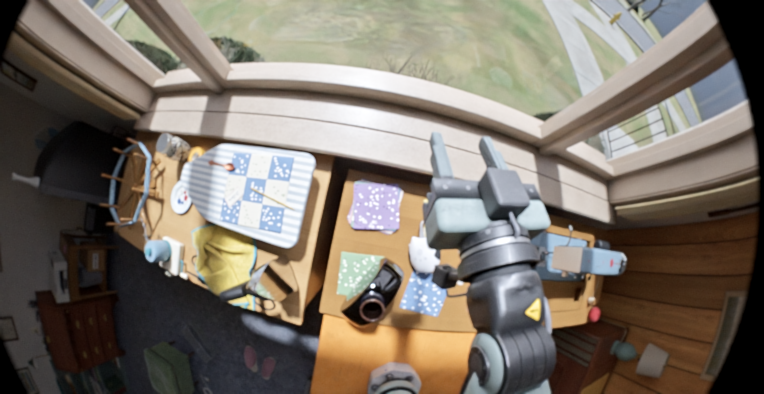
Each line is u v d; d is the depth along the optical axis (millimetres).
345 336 565
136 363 1063
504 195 132
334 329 569
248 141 553
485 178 149
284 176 512
